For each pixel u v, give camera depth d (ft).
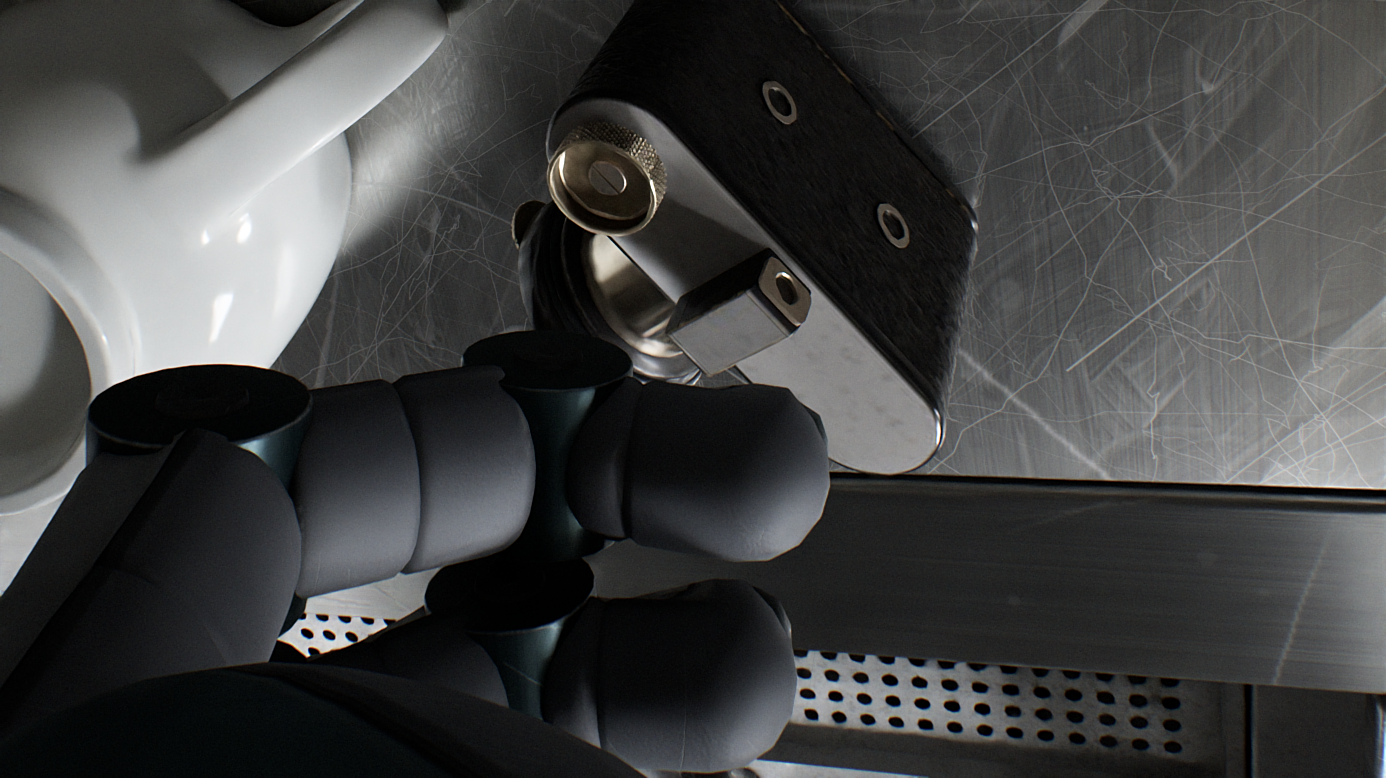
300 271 0.882
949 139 0.875
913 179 0.838
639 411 0.347
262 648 0.260
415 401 0.333
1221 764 1.767
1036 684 1.791
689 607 0.343
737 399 0.348
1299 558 0.953
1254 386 0.895
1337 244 0.837
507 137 0.965
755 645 0.337
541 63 0.931
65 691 0.201
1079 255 0.887
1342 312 0.856
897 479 1.027
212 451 0.288
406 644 0.330
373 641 0.345
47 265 0.765
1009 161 0.871
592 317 0.827
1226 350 0.889
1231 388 0.900
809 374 0.740
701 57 0.743
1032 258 0.897
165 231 0.805
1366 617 0.959
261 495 0.286
